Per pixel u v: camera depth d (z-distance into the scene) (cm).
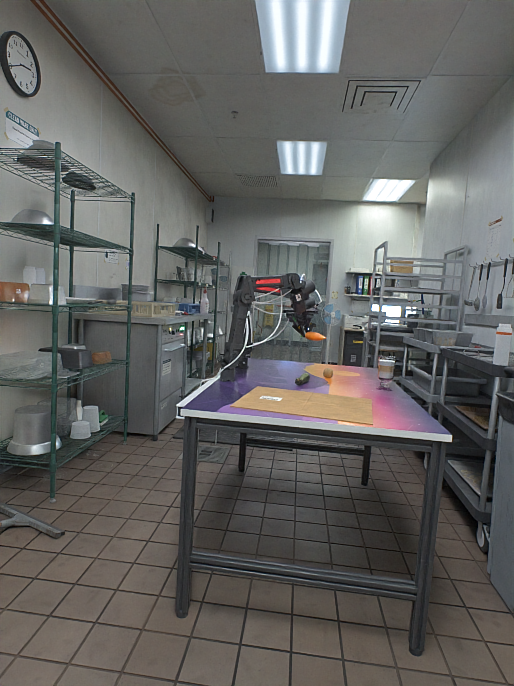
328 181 573.2
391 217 667.3
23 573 156.1
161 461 270.4
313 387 179.0
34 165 225.6
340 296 687.2
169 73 321.3
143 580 156.3
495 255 300.8
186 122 409.2
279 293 212.4
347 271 653.3
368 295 653.0
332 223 678.2
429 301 442.8
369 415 136.1
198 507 213.5
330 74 307.5
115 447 289.5
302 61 294.2
